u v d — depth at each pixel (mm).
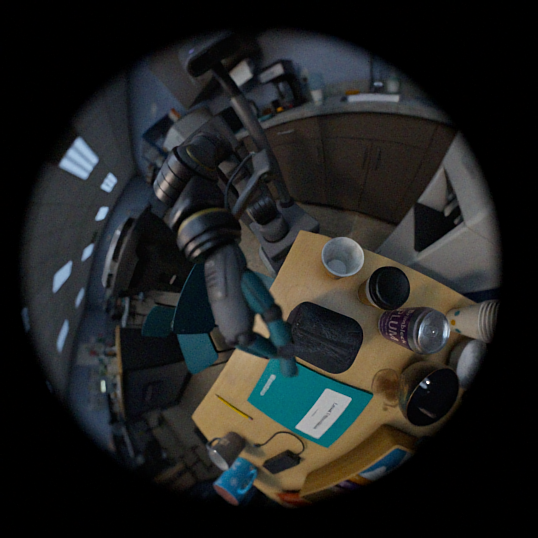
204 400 265
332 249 207
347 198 758
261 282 88
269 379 214
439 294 97
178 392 1052
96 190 1281
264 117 484
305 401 161
